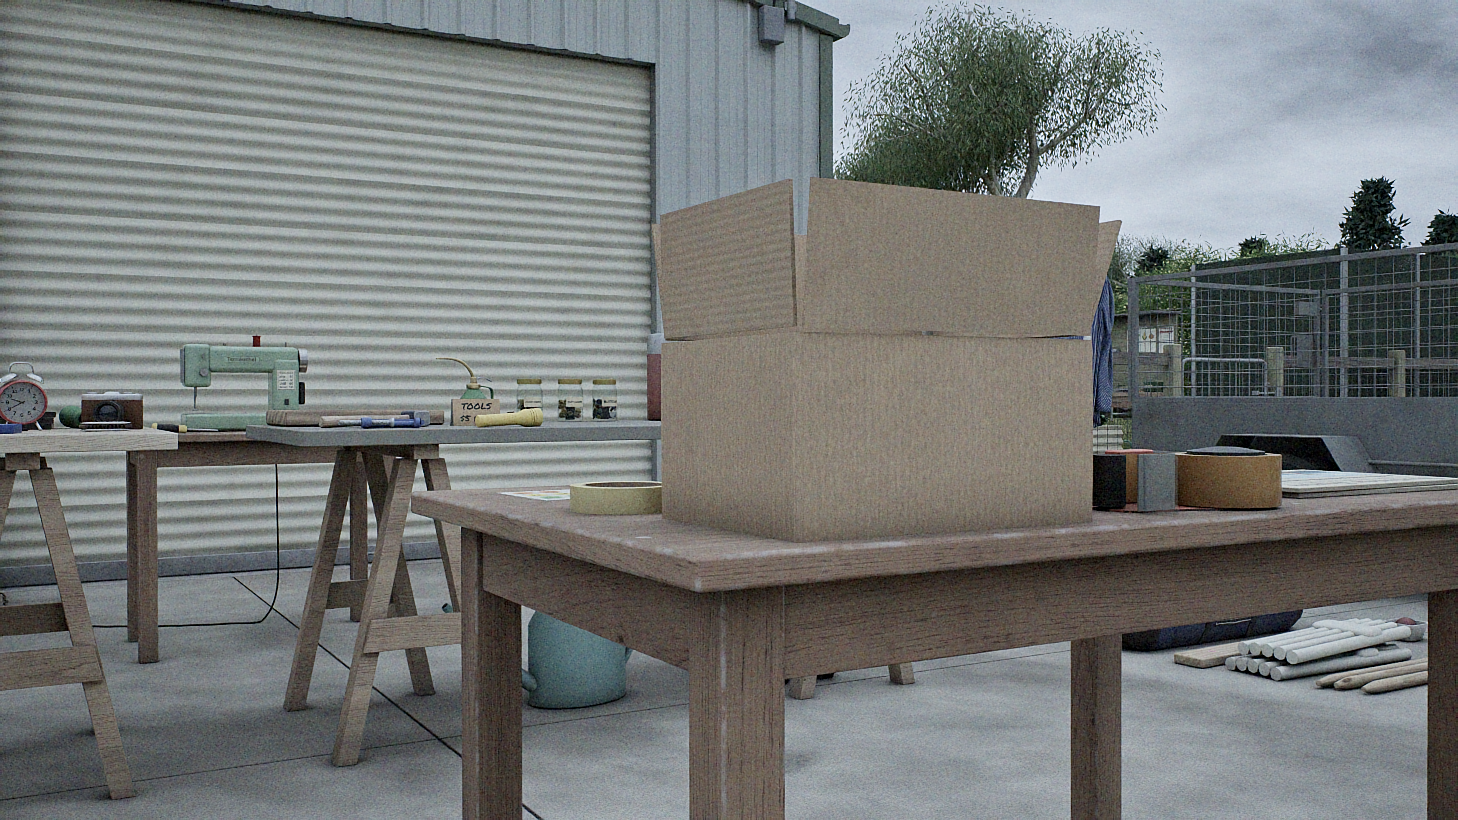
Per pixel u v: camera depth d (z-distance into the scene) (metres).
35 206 5.591
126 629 4.522
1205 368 11.533
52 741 3.039
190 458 4.002
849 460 0.944
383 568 2.865
